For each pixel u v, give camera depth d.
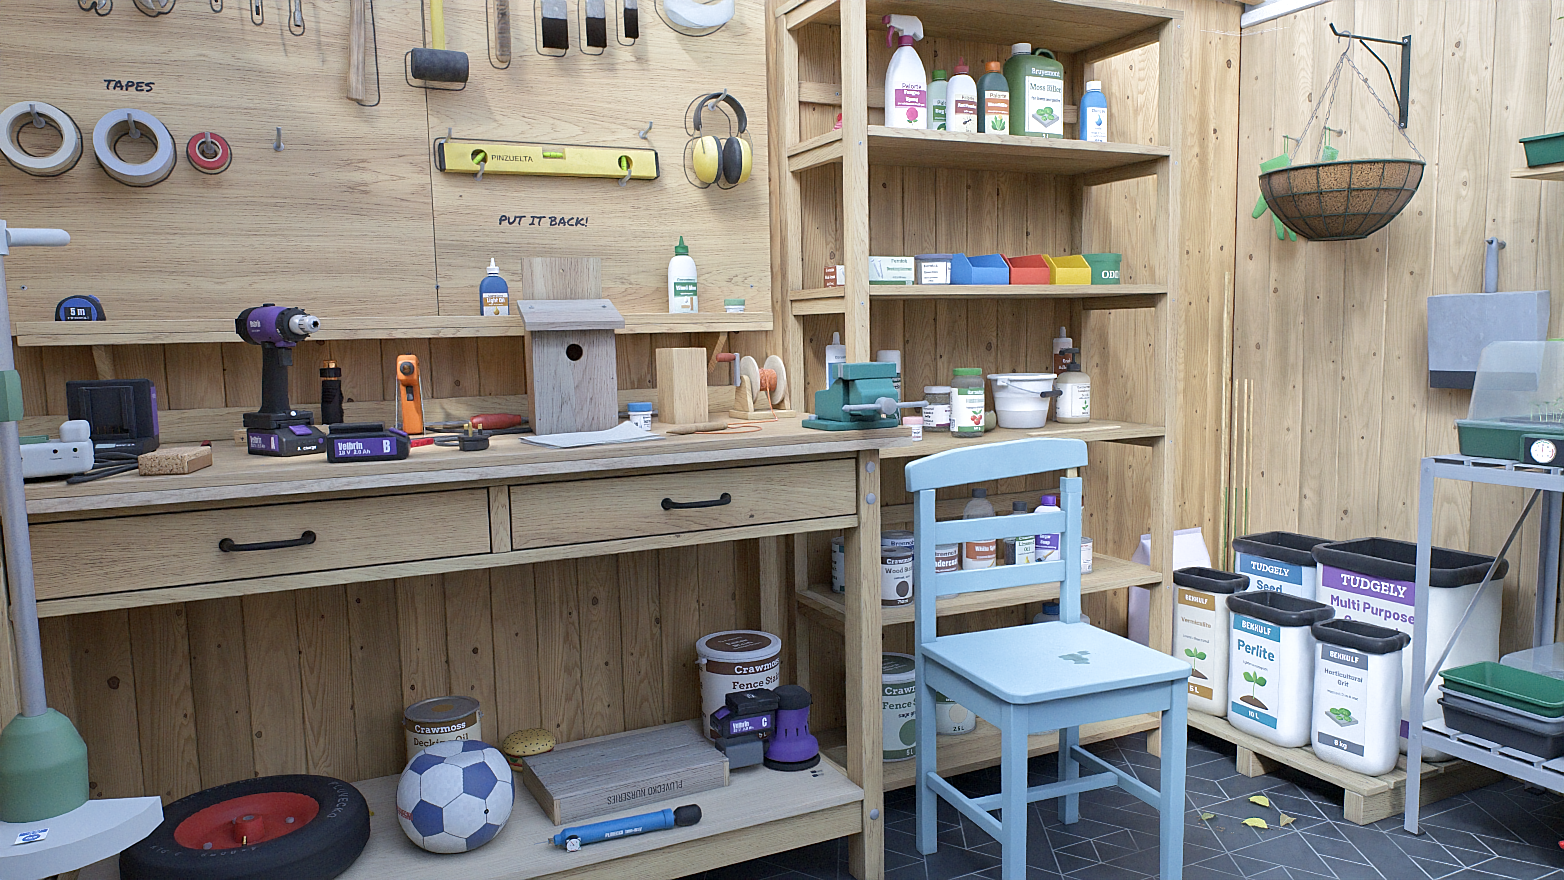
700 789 2.200
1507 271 2.590
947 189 2.826
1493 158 2.601
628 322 2.328
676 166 2.463
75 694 2.016
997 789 2.674
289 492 1.630
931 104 2.640
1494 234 2.611
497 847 1.983
